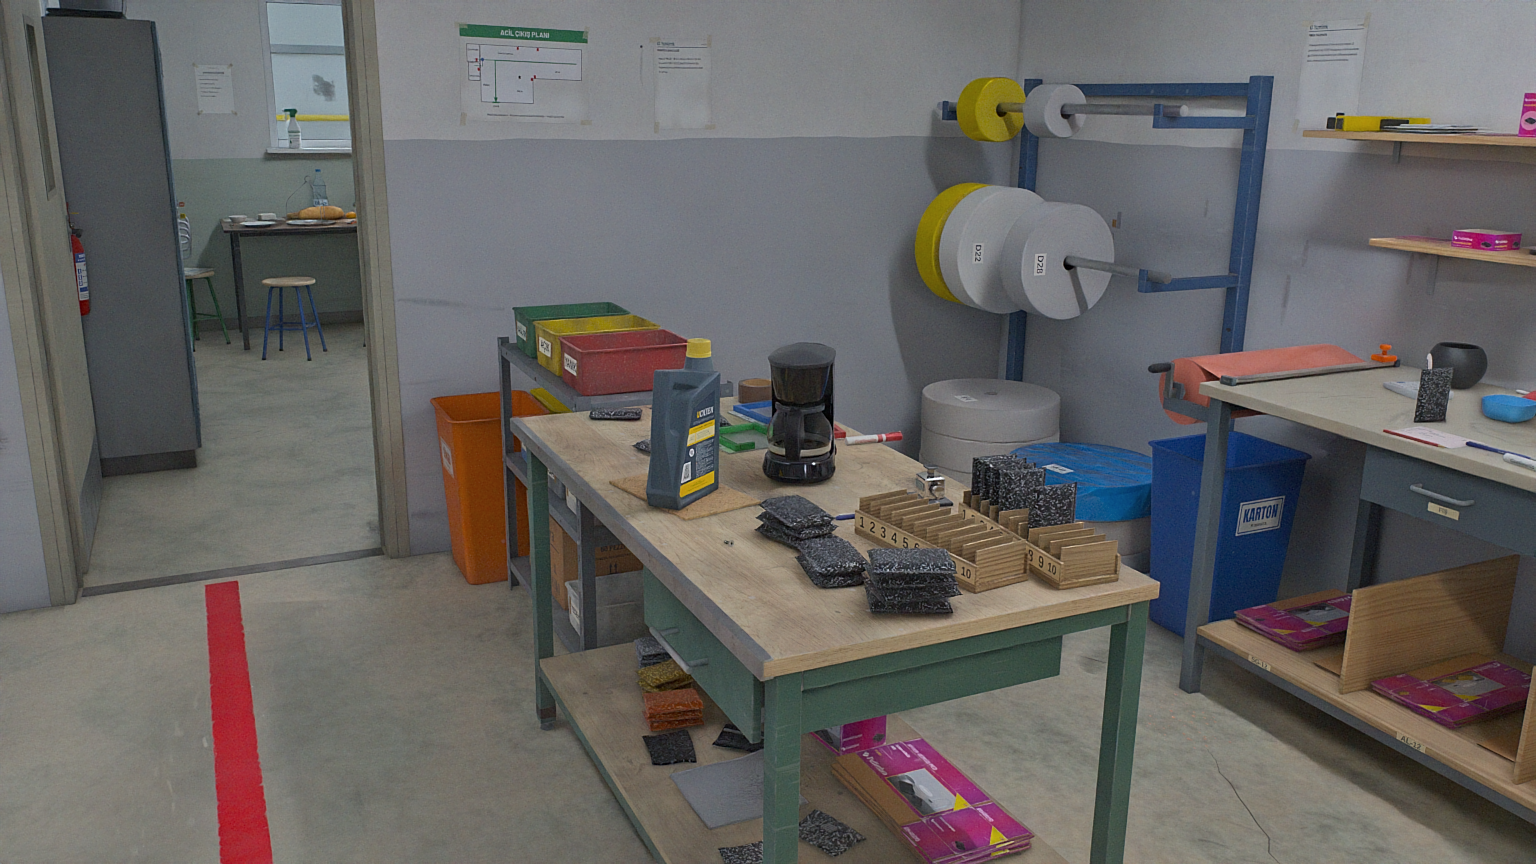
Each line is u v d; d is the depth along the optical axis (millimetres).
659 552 2037
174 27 7590
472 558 3914
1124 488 3857
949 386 4657
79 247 4634
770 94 4350
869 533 2099
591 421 2854
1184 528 3541
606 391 3101
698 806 2371
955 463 4407
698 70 4215
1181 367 3260
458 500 3873
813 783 2461
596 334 3263
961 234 4171
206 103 7763
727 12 4212
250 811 2690
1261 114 3666
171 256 4917
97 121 4698
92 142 4707
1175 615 3631
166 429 5061
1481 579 2986
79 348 4476
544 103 4018
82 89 4652
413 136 3870
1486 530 2490
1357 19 3380
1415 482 2626
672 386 2179
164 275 4922
